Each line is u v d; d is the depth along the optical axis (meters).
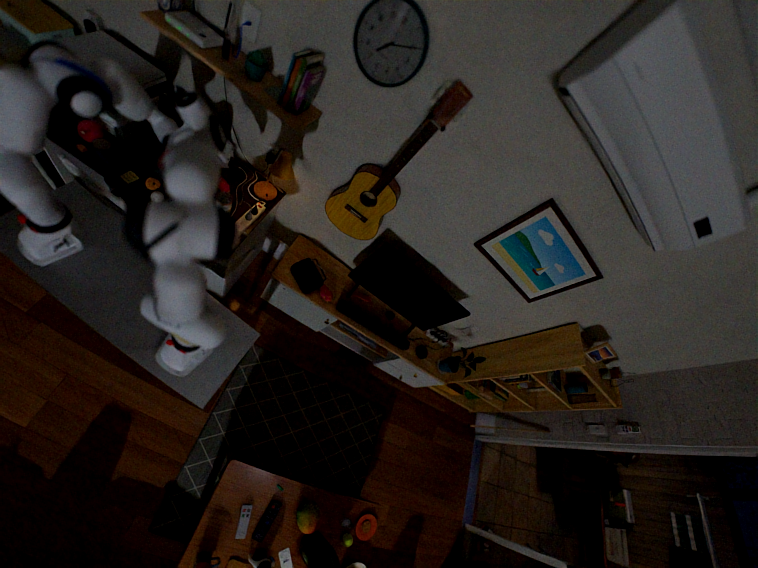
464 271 1.471
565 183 0.884
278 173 1.024
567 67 0.616
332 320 1.651
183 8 0.744
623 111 0.530
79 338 1.175
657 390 1.459
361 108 0.944
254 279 1.889
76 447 1.015
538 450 3.156
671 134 0.513
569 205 0.942
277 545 1.015
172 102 0.980
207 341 0.649
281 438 1.585
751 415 1.005
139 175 0.994
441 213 1.219
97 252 0.827
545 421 2.031
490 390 2.194
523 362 1.610
